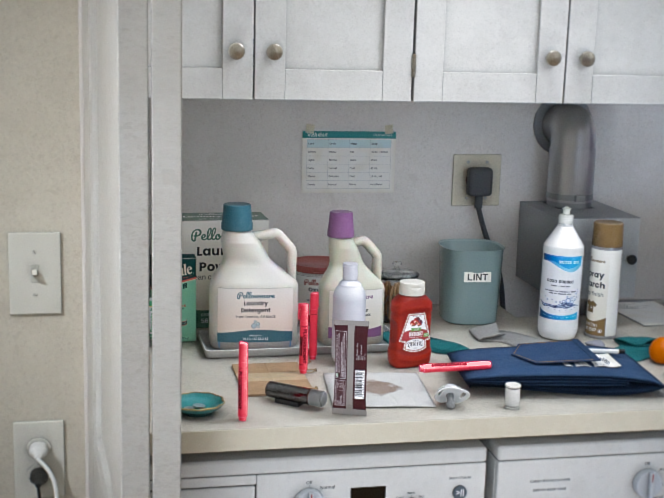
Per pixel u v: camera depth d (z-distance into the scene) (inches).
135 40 40.12
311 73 83.28
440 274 99.39
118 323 42.49
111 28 41.95
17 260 60.51
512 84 86.61
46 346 61.94
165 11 40.13
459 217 103.86
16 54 58.61
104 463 54.92
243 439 71.92
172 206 41.54
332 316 85.10
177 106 40.84
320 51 83.41
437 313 101.52
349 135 100.09
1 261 60.54
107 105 49.49
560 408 77.35
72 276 61.47
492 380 78.97
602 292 94.01
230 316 86.99
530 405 77.78
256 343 87.65
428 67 84.99
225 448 71.80
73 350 62.29
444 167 102.61
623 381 79.64
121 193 41.05
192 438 71.22
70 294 61.64
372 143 100.67
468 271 96.69
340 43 83.59
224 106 97.46
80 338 62.24
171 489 43.71
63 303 61.66
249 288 86.72
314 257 99.19
